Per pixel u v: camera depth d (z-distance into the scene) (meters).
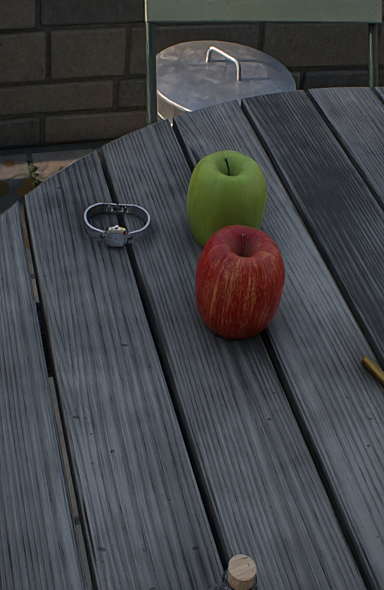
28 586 0.571
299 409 0.711
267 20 1.483
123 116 2.381
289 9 1.489
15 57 2.206
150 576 0.586
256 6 1.475
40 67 2.239
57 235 0.840
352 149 1.005
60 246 0.829
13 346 0.729
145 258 0.827
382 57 2.501
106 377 0.714
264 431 0.688
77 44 2.236
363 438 0.692
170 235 0.856
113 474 0.644
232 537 0.614
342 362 0.752
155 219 0.872
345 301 0.812
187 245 0.847
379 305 0.811
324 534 0.623
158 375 0.721
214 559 0.600
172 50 2.118
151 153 0.958
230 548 0.608
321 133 1.025
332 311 0.799
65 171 0.919
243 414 0.699
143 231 0.838
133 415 0.687
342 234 0.885
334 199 0.928
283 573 0.596
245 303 0.728
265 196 0.831
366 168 0.979
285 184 0.952
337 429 0.697
